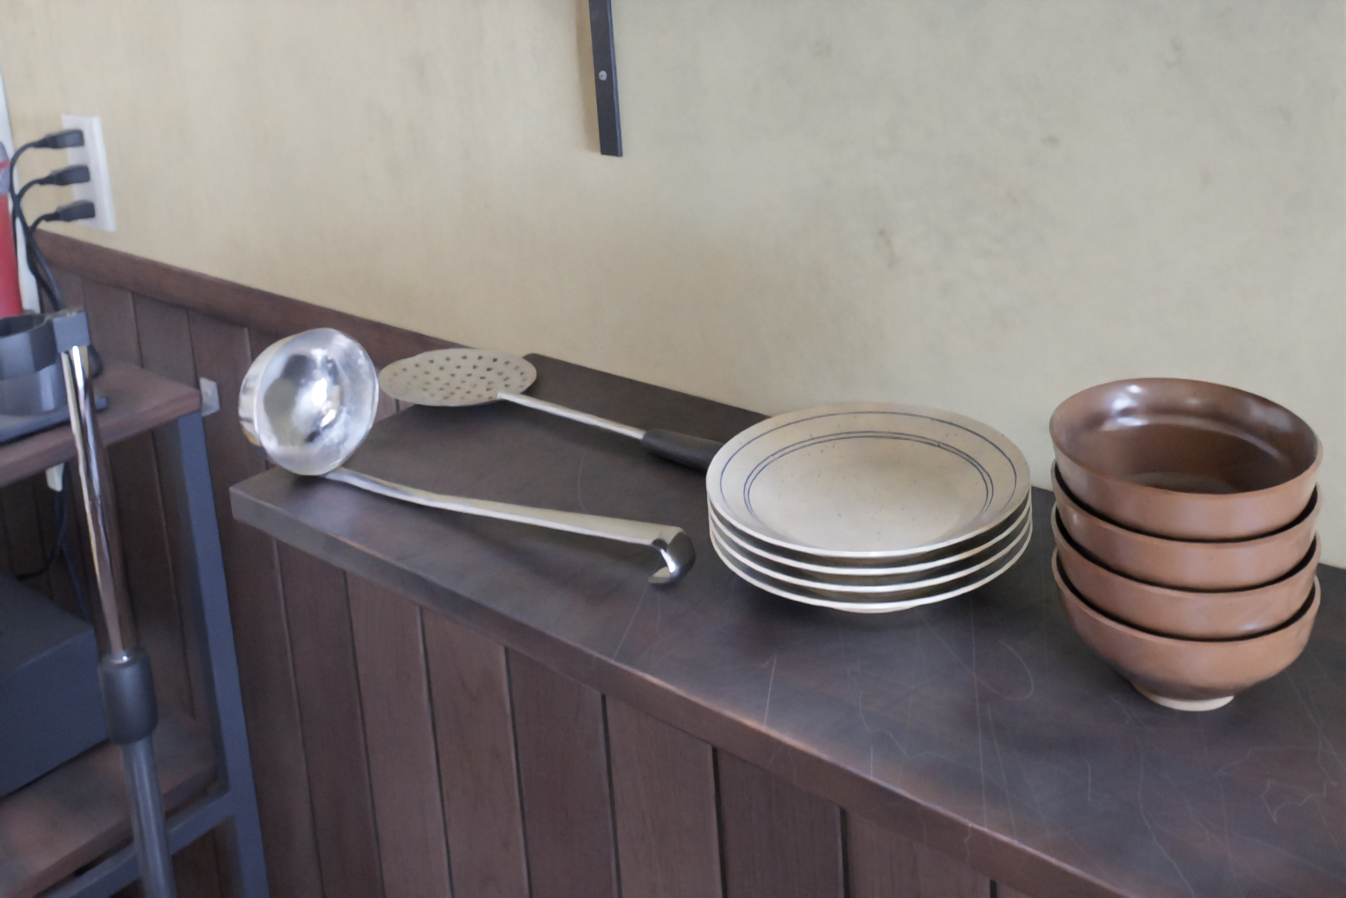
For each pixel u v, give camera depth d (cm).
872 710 51.7
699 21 78.1
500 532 67.4
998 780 47.4
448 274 97.7
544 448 77.1
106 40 124.1
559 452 76.4
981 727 50.3
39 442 105.9
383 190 100.9
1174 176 61.7
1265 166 59.0
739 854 89.2
